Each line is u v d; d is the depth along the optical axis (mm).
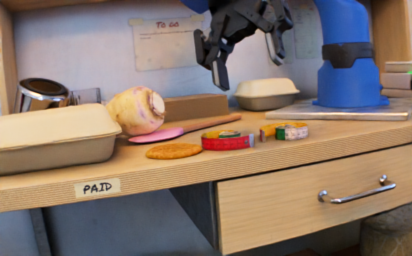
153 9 1039
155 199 1115
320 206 577
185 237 1159
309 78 1212
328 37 804
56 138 493
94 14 993
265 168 532
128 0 1015
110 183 470
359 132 585
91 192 465
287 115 787
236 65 1133
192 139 656
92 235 1073
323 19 808
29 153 490
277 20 440
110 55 1022
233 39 492
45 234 982
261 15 480
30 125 490
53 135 496
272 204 550
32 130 489
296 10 1164
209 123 770
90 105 583
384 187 566
